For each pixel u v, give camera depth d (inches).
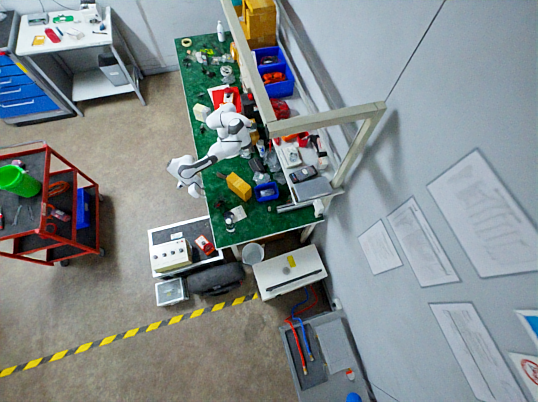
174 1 113.01
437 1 26.33
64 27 100.23
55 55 116.31
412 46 30.68
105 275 95.98
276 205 76.29
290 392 83.15
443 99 28.39
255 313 92.61
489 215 26.44
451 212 31.04
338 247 72.42
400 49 32.59
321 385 70.55
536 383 26.04
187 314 91.56
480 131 25.29
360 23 38.93
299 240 104.50
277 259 83.99
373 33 36.70
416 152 34.36
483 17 22.63
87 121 125.42
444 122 28.99
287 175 58.49
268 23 65.42
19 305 90.79
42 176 76.52
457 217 30.36
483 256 28.28
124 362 84.86
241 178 79.60
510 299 26.61
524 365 26.85
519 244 24.30
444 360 39.26
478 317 30.99
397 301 48.41
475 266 29.60
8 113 112.96
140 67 135.28
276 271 82.39
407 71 32.37
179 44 104.56
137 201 108.87
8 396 80.11
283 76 70.23
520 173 22.80
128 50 123.10
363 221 54.08
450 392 39.80
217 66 99.94
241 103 82.62
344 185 58.83
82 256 98.55
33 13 103.34
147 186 111.96
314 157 60.80
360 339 72.91
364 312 65.33
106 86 123.92
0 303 90.85
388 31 33.81
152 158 117.96
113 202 108.27
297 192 54.96
